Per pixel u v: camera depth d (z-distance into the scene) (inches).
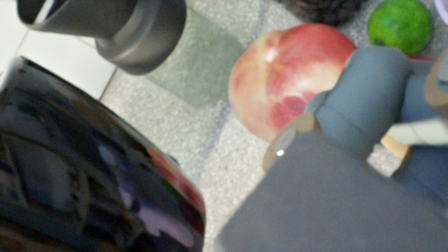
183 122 28.76
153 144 18.03
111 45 25.66
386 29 21.90
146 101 30.72
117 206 15.61
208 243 25.59
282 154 2.89
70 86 17.20
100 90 32.77
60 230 14.78
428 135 5.74
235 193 25.66
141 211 15.95
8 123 15.03
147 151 17.25
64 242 14.78
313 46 21.71
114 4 24.34
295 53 21.70
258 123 22.68
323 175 2.55
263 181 2.88
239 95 22.71
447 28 22.65
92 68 32.31
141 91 31.18
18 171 14.69
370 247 2.10
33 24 24.01
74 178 15.25
